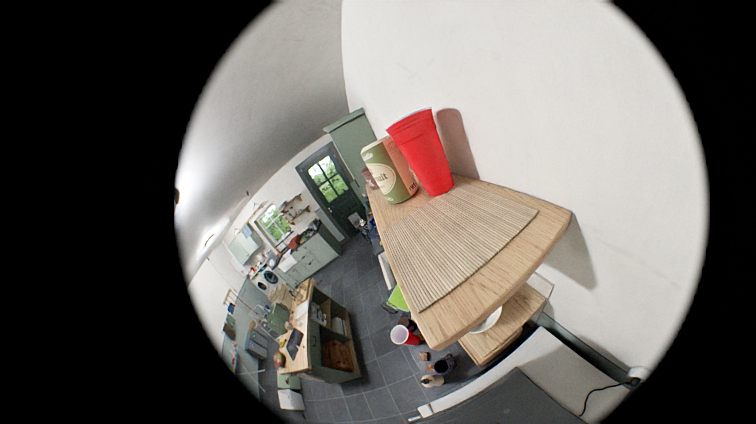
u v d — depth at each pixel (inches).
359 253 128.24
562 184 7.08
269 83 15.07
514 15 2.92
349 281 102.58
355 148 46.08
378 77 18.17
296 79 22.77
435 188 13.28
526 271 5.92
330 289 100.73
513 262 6.51
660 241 2.33
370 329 65.87
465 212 10.57
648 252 3.07
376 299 82.66
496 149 10.11
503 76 6.04
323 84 36.32
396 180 14.35
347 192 140.54
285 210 110.14
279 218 427.84
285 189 105.41
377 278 97.12
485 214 9.66
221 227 44.22
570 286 9.83
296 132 59.75
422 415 9.18
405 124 10.19
